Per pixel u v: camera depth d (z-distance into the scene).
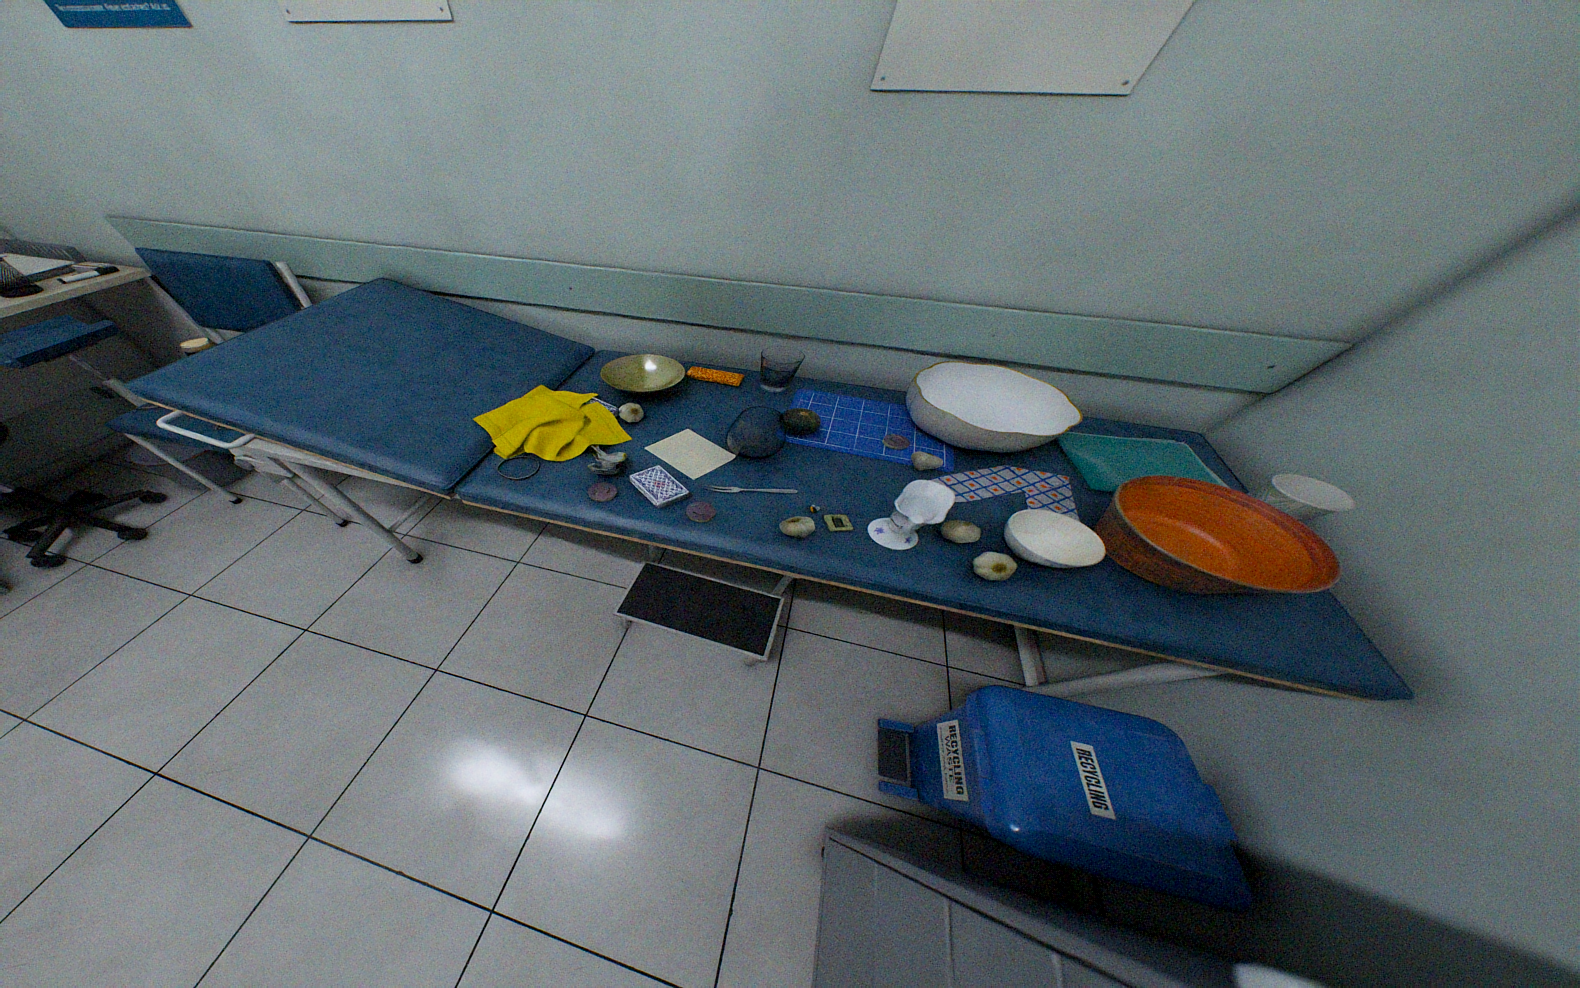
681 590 1.126
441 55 0.686
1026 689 0.926
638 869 0.851
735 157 0.698
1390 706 0.534
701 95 0.644
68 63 0.854
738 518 0.676
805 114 0.632
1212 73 0.508
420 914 0.804
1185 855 0.585
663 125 0.687
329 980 0.746
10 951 0.767
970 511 0.690
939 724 0.882
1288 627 0.550
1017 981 0.354
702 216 0.785
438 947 0.774
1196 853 0.587
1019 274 0.731
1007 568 0.580
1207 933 0.627
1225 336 0.718
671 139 0.700
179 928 0.789
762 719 1.046
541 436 0.770
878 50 0.561
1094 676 0.782
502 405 0.872
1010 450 0.736
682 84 0.640
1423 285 0.613
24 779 0.950
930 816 0.914
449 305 1.047
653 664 1.140
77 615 1.228
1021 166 0.618
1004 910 0.388
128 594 1.277
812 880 0.841
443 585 1.306
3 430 1.157
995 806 0.640
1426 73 0.471
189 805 0.919
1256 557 0.594
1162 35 0.492
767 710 1.061
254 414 0.726
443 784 0.948
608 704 1.068
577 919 0.801
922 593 0.593
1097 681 0.771
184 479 1.516
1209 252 0.643
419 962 0.761
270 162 0.920
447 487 0.731
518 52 0.658
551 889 0.829
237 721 1.035
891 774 0.932
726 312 0.922
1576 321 0.496
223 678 1.107
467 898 0.820
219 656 1.147
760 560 0.639
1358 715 0.557
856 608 1.261
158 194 1.072
